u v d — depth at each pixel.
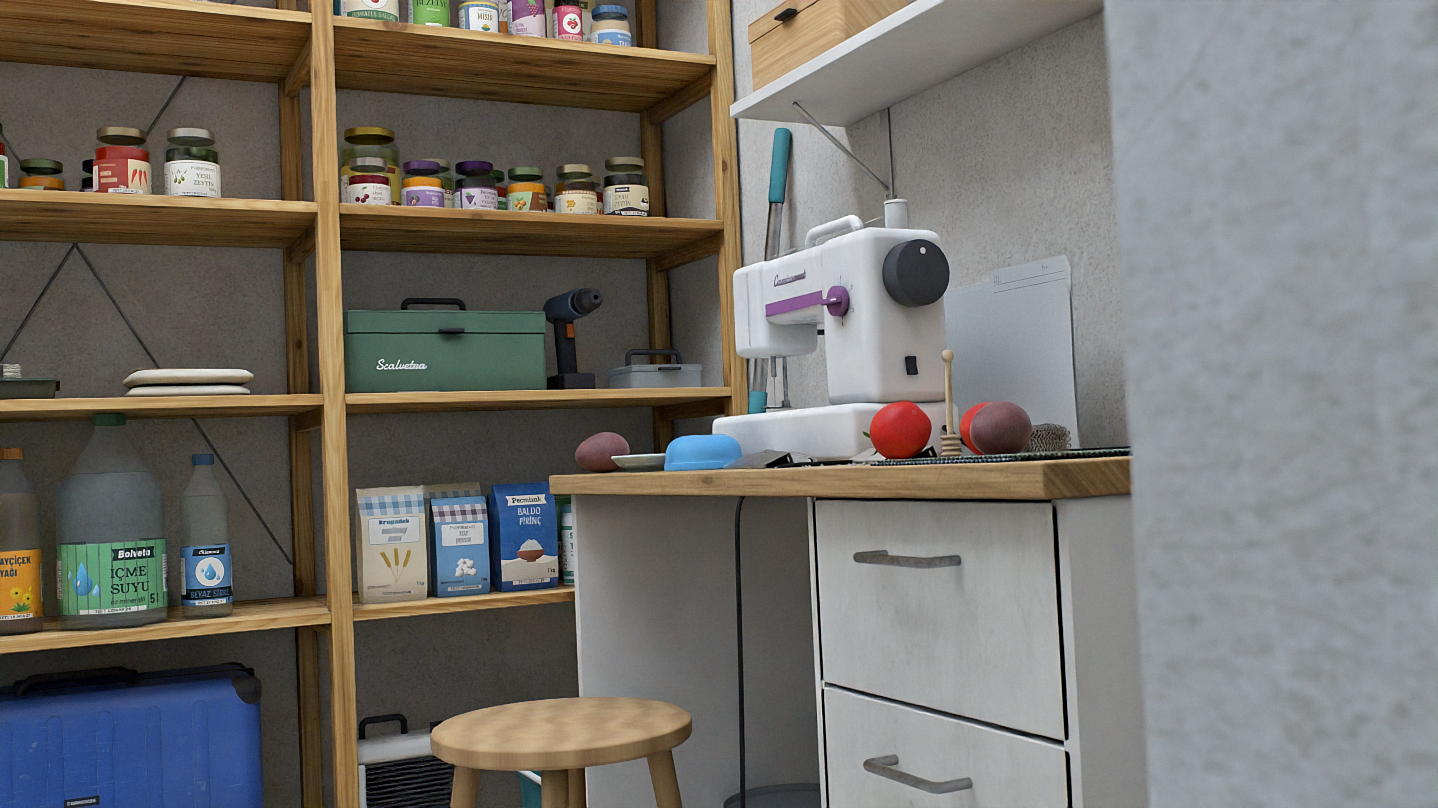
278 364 2.538
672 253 2.782
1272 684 0.279
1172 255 0.301
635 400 2.545
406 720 2.398
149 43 2.287
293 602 2.390
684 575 2.030
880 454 1.461
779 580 2.103
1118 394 1.683
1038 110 1.806
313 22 2.223
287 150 2.529
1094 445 1.724
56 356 2.367
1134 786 1.025
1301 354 0.271
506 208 2.483
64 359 2.372
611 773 1.959
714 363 2.702
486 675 2.685
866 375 1.593
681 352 2.841
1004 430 1.339
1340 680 0.264
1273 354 0.277
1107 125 1.690
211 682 2.163
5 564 2.040
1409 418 0.236
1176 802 0.303
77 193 2.050
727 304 2.546
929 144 2.031
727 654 2.055
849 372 1.624
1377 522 0.256
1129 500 1.039
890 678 1.229
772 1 2.455
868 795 1.266
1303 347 0.270
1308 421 0.269
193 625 2.090
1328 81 0.263
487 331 2.406
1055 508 1.021
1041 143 1.802
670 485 1.583
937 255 1.594
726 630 2.056
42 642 1.994
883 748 1.241
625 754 1.512
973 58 1.873
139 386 2.187
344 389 2.213
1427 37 0.231
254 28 2.237
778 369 2.466
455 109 2.722
